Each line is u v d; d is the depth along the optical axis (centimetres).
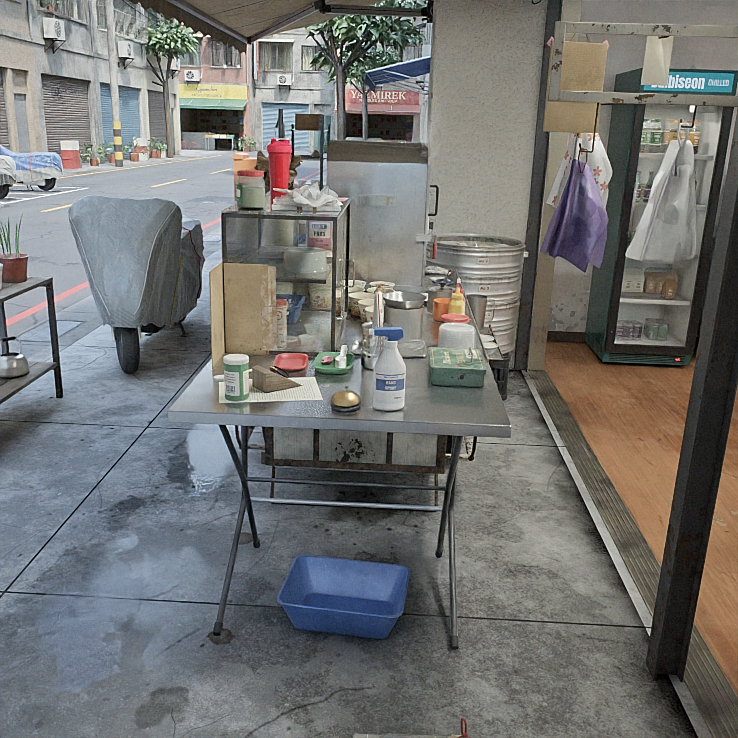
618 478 361.5
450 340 289.2
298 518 315.2
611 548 299.9
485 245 484.8
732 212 187.3
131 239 467.0
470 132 478.1
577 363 541.4
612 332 526.7
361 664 230.6
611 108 544.8
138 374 487.8
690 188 193.6
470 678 226.1
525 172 483.6
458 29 460.9
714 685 226.2
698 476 211.2
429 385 238.9
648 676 229.3
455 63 466.7
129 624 245.5
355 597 262.8
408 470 315.0
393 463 314.7
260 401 220.3
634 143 489.6
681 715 214.3
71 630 241.7
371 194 362.9
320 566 264.9
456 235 493.2
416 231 367.1
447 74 468.7
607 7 525.7
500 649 239.2
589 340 575.6
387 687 221.4
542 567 285.2
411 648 238.4
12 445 376.4
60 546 288.9
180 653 232.8
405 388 235.5
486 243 494.4
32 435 389.0
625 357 534.9
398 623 250.2
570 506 332.7
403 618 252.9
